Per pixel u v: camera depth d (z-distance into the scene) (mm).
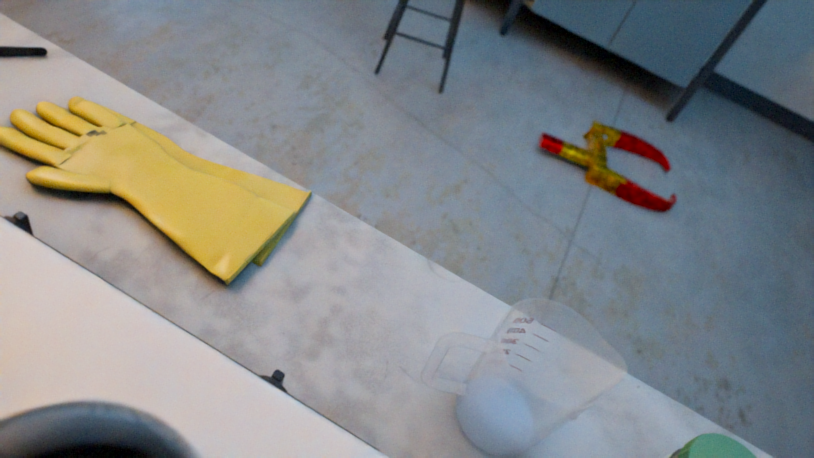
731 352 1955
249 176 629
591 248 2099
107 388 391
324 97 2232
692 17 2562
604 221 2223
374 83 2387
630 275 2063
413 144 2199
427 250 1865
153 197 562
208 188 590
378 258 613
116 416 251
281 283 558
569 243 2083
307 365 510
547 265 1977
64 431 257
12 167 557
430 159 2169
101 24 2139
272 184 631
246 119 2026
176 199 568
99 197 563
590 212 2235
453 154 2228
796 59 3005
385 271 604
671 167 2616
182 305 514
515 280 1889
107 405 251
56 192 553
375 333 551
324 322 544
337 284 576
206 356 425
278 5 2568
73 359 397
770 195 2702
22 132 588
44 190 551
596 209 2258
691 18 2566
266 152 1948
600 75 3007
